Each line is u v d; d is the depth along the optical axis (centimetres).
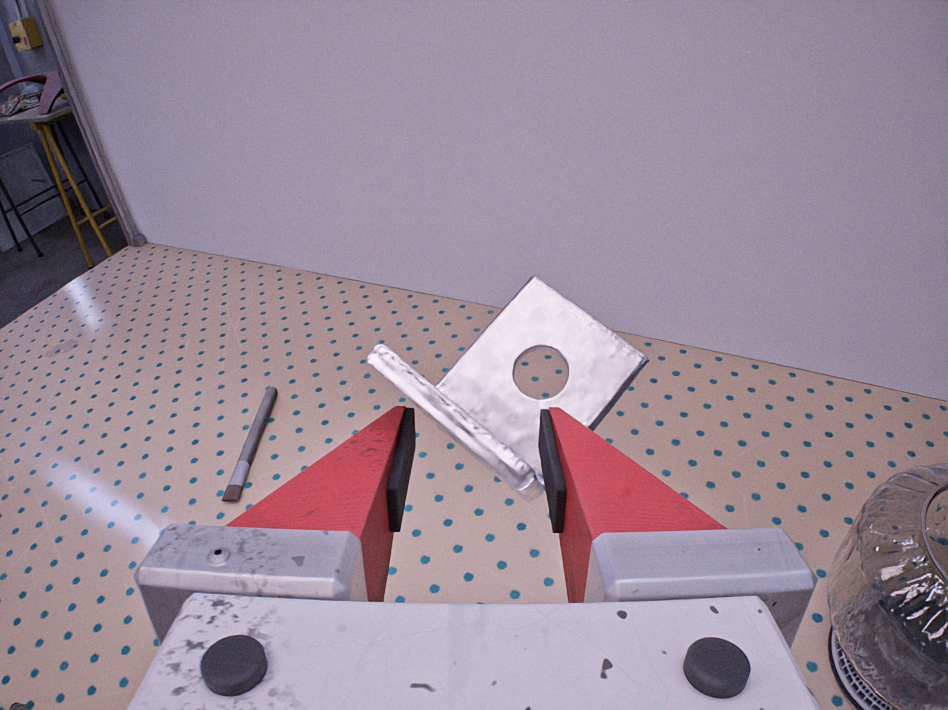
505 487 54.1
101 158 95.3
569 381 15.4
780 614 6.9
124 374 73.1
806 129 48.1
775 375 62.5
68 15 78.5
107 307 87.9
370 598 8.8
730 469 53.1
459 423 11.0
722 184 54.7
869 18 40.5
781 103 47.8
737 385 61.8
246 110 75.3
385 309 79.4
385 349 11.6
